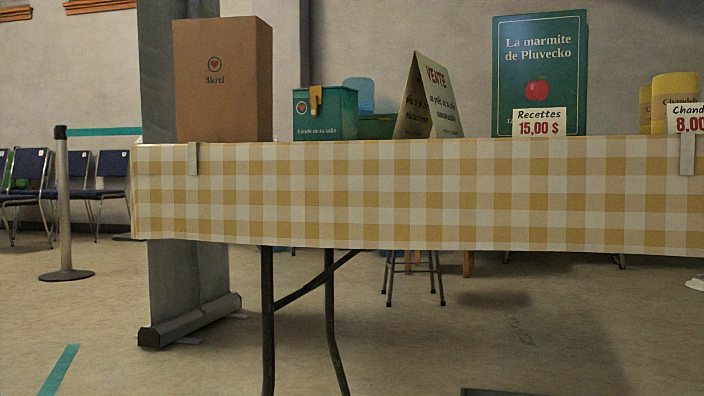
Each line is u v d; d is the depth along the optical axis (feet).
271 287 3.730
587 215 2.499
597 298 9.595
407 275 11.659
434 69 3.384
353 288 10.486
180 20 3.532
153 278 7.188
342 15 16.119
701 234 2.362
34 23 19.522
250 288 10.544
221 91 3.522
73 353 6.973
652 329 7.809
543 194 2.551
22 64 19.800
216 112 3.539
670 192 2.391
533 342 7.282
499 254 14.228
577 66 3.066
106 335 7.703
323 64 16.390
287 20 15.872
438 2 15.271
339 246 2.867
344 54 16.176
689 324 8.036
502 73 3.191
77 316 8.678
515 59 3.165
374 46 15.891
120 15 18.421
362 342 7.329
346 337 7.544
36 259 13.945
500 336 7.542
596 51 14.156
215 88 3.528
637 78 13.913
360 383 5.967
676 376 6.102
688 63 13.556
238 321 8.344
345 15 16.092
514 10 14.689
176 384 5.974
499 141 2.600
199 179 3.094
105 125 18.884
